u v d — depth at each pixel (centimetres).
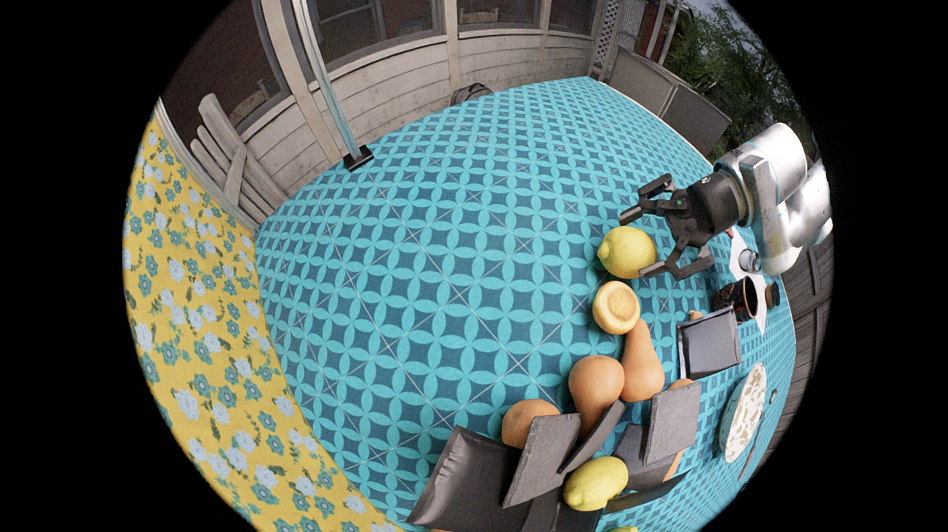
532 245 31.6
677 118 86.9
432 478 10.1
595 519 9.9
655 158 43.3
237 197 43.8
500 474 12.3
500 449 14.1
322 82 22.3
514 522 8.9
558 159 40.0
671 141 49.5
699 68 163.6
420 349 25.4
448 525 7.2
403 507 14.3
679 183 39.8
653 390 16.5
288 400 18.9
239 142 52.3
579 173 38.5
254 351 18.5
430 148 41.3
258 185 71.3
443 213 34.0
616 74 118.9
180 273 8.5
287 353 23.6
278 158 83.5
